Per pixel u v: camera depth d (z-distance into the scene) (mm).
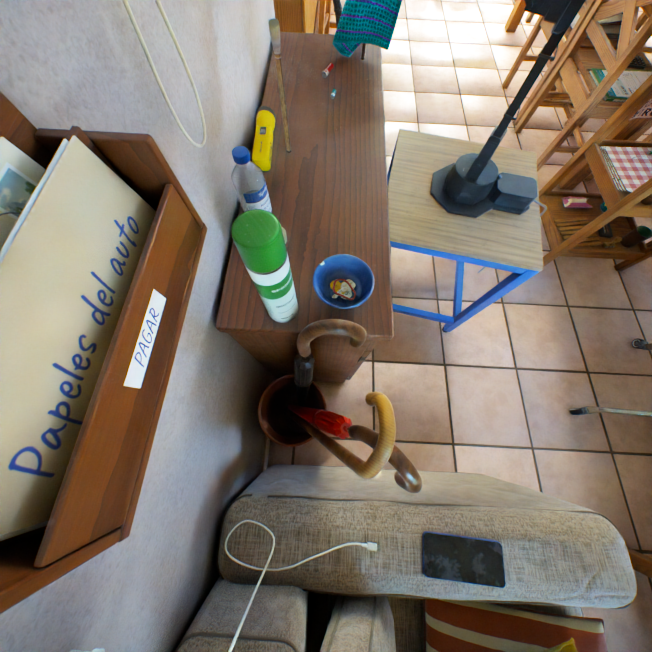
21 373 145
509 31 2350
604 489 1117
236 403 703
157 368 215
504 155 932
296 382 702
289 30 1699
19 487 143
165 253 217
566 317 1393
